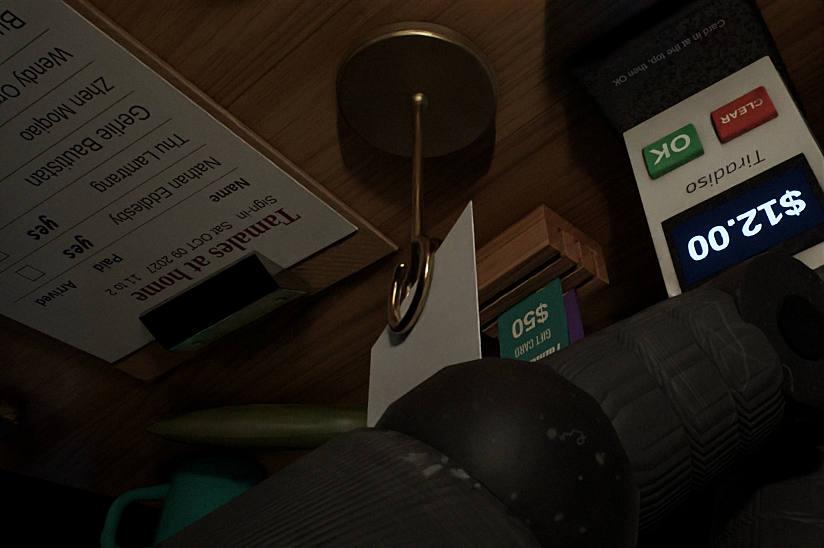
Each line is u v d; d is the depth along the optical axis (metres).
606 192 0.467
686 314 0.069
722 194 0.351
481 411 0.052
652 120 0.407
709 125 0.382
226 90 0.373
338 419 0.566
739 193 0.346
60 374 0.518
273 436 0.557
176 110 0.371
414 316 0.283
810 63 0.416
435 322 0.269
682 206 0.361
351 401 0.598
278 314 0.506
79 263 0.437
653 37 0.372
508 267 0.457
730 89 0.389
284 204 0.427
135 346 0.500
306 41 0.360
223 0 0.339
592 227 0.489
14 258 0.427
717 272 0.328
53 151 0.378
